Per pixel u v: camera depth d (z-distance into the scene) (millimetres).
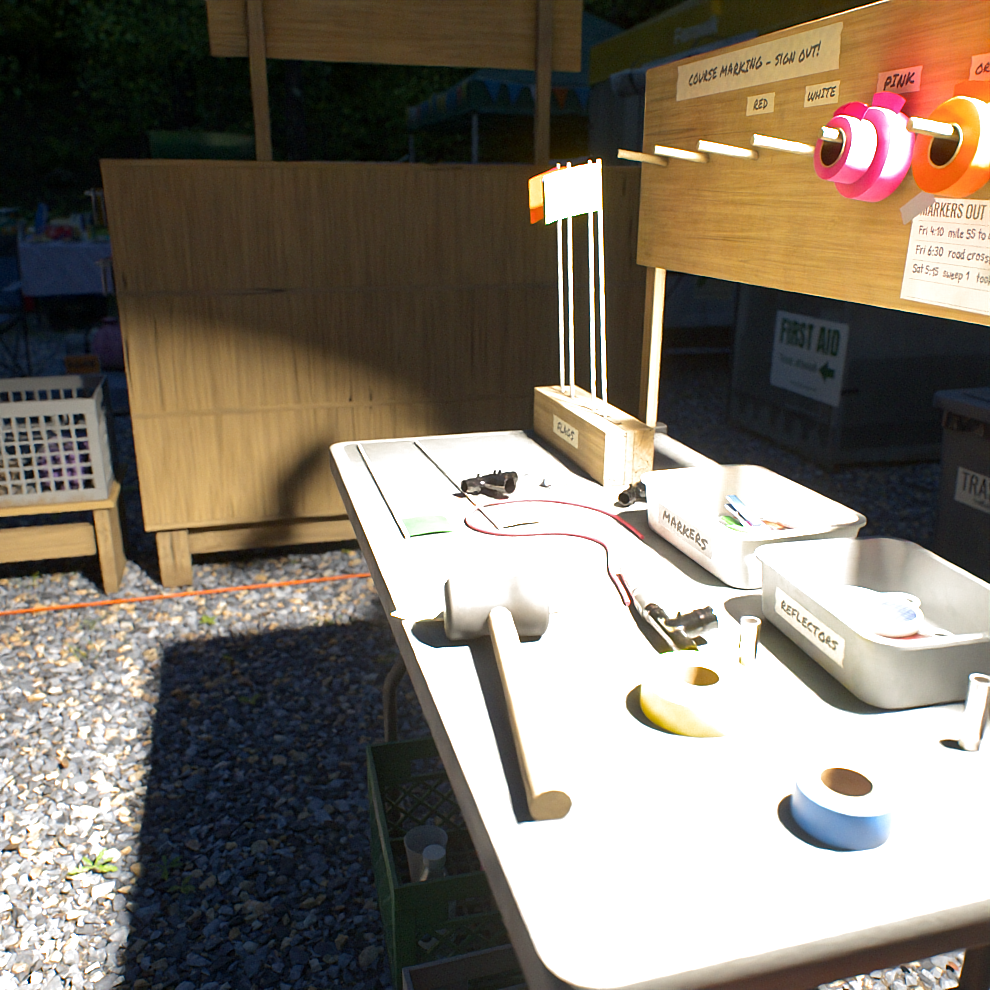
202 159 2594
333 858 1683
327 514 2839
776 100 1185
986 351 4016
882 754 719
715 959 527
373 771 1522
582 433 1438
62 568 2956
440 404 2831
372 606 2676
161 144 2558
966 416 2568
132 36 11924
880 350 3881
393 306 2699
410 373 2775
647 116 1545
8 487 2585
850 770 650
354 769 1929
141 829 1752
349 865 1654
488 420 2891
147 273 2489
